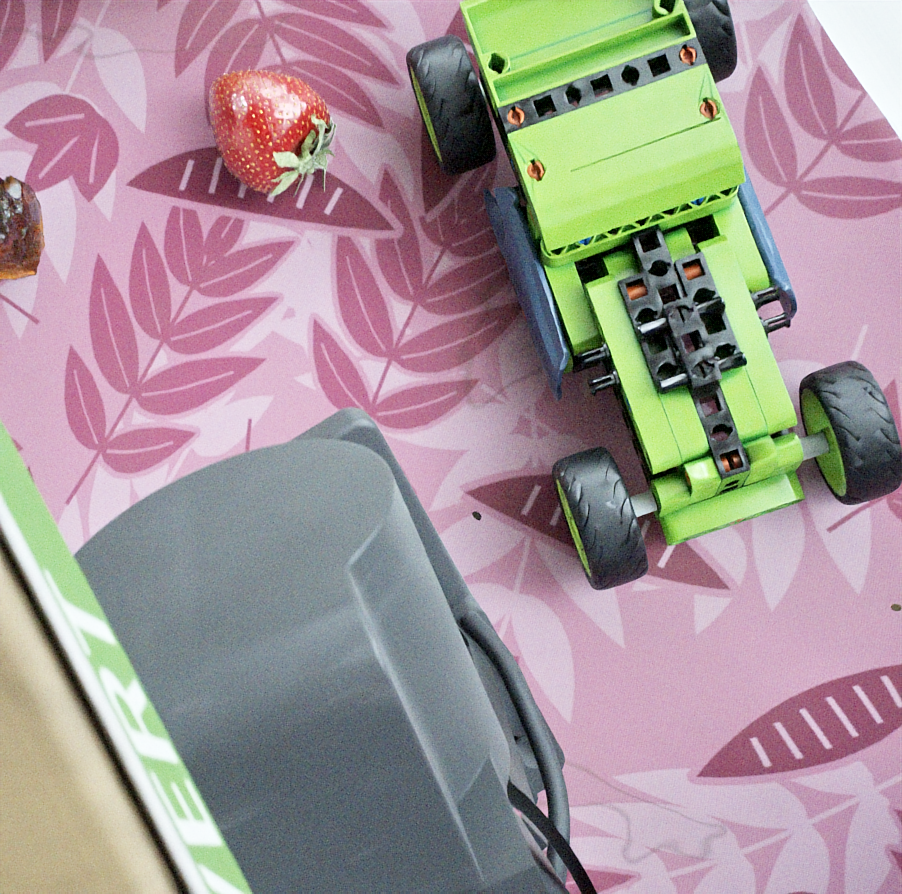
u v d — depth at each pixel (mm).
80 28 708
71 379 686
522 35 621
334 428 385
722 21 633
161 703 241
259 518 272
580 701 646
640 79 607
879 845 627
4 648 116
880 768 630
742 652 642
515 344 669
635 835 636
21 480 130
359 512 262
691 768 638
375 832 247
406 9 694
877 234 659
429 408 669
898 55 670
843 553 643
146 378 683
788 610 642
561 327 630
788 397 605
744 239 625
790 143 668
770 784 634
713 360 599
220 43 701
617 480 609
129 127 699
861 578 641
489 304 672
